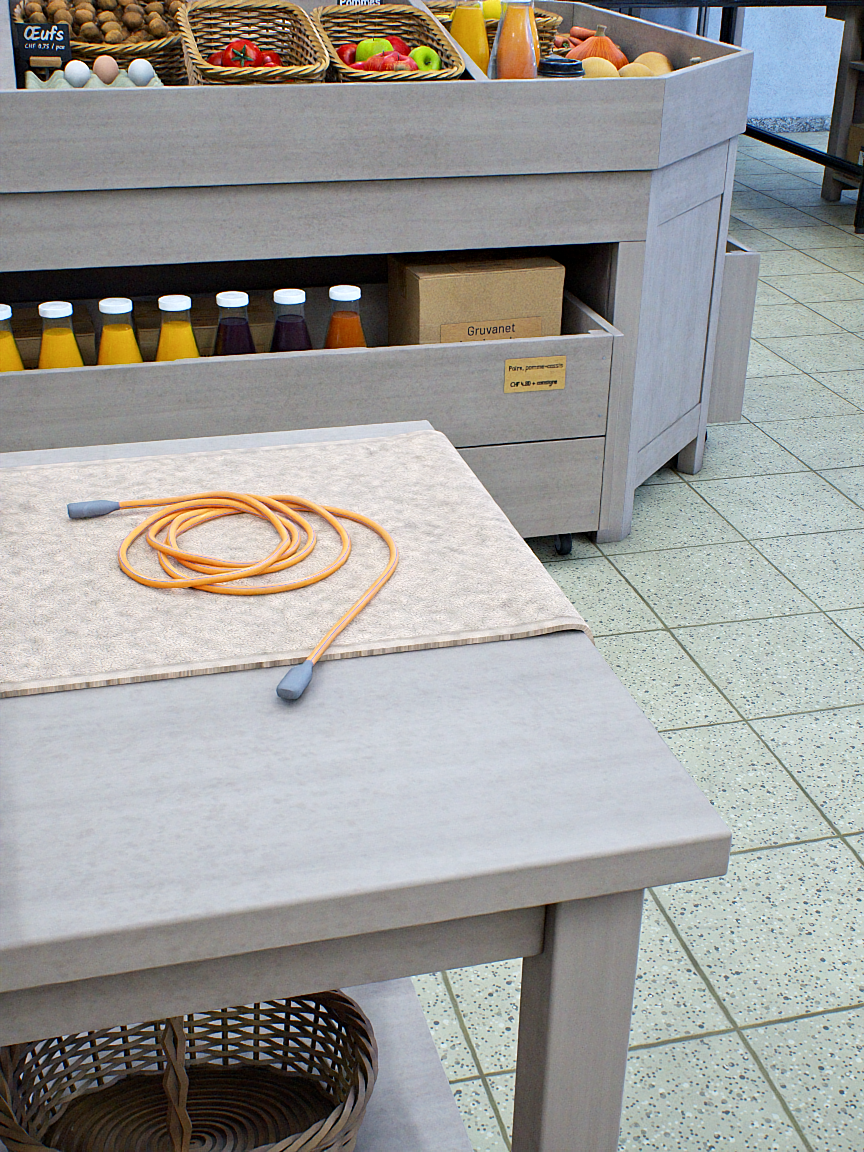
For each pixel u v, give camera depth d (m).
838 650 2.443
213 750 0.781
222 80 2.267
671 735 2.199
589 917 0.764
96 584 0.944
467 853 0.705
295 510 1.052
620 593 2.617
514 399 2.508
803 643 2.463
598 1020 0.800
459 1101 1.550
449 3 3.035
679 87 2.479
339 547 1.000
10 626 0.891
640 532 2.853
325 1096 1.233
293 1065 1.255
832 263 4.758
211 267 2.703
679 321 2.816
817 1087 1.576
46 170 2.229
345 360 2.397
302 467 1.127
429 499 1.075
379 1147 1.194
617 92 2.406
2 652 0.863
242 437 1.193
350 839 0.713
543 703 0.830
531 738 0.797
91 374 2.297
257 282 2.738
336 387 2.414
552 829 0.723
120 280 2.670
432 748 0.786
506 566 0.972
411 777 0.761
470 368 2.461
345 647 0.875
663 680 2.345
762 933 1.799
